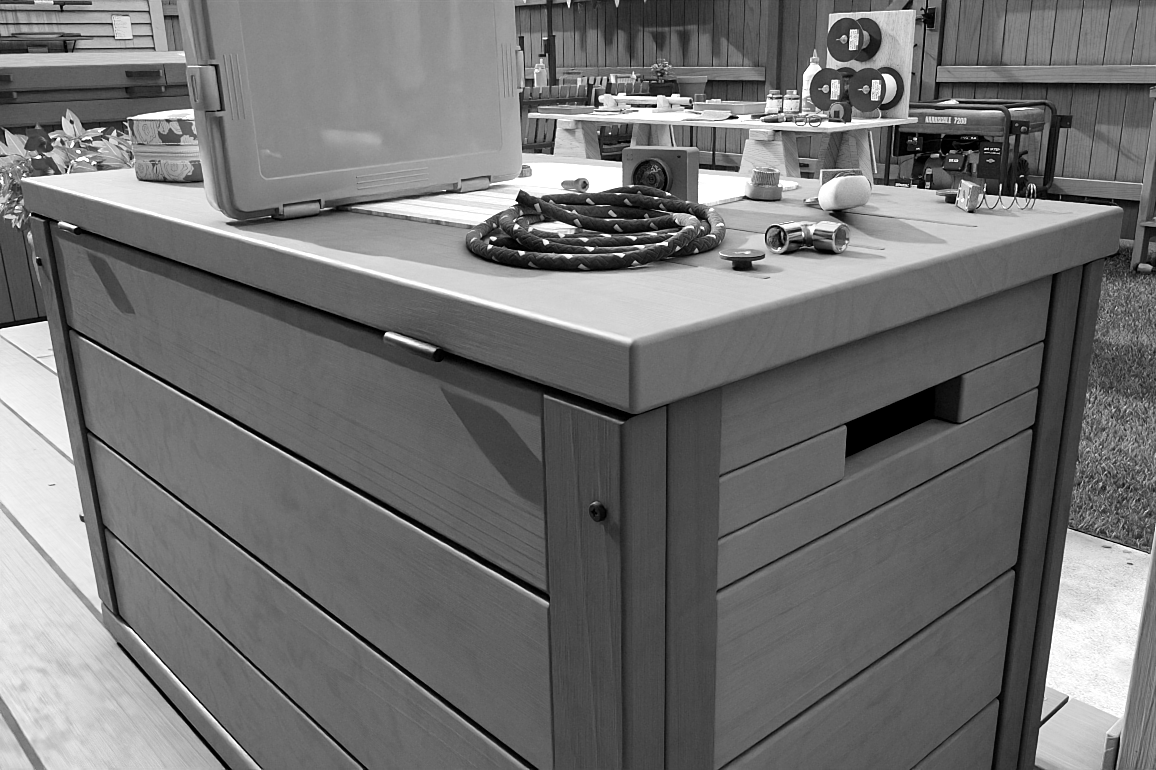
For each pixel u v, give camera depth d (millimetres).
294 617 801
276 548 798
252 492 809
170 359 883
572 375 472
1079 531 2404
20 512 1620
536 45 8828
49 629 1284
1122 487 2607
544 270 578
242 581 871
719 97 7477
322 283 635
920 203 789
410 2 802
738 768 590
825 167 4333
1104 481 2633
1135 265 4969
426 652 649
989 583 778
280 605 818
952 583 726
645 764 517
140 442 999
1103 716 1074
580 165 1071
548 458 500
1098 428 3011
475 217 749
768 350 500
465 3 835
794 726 623
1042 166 5859
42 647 1245
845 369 573
